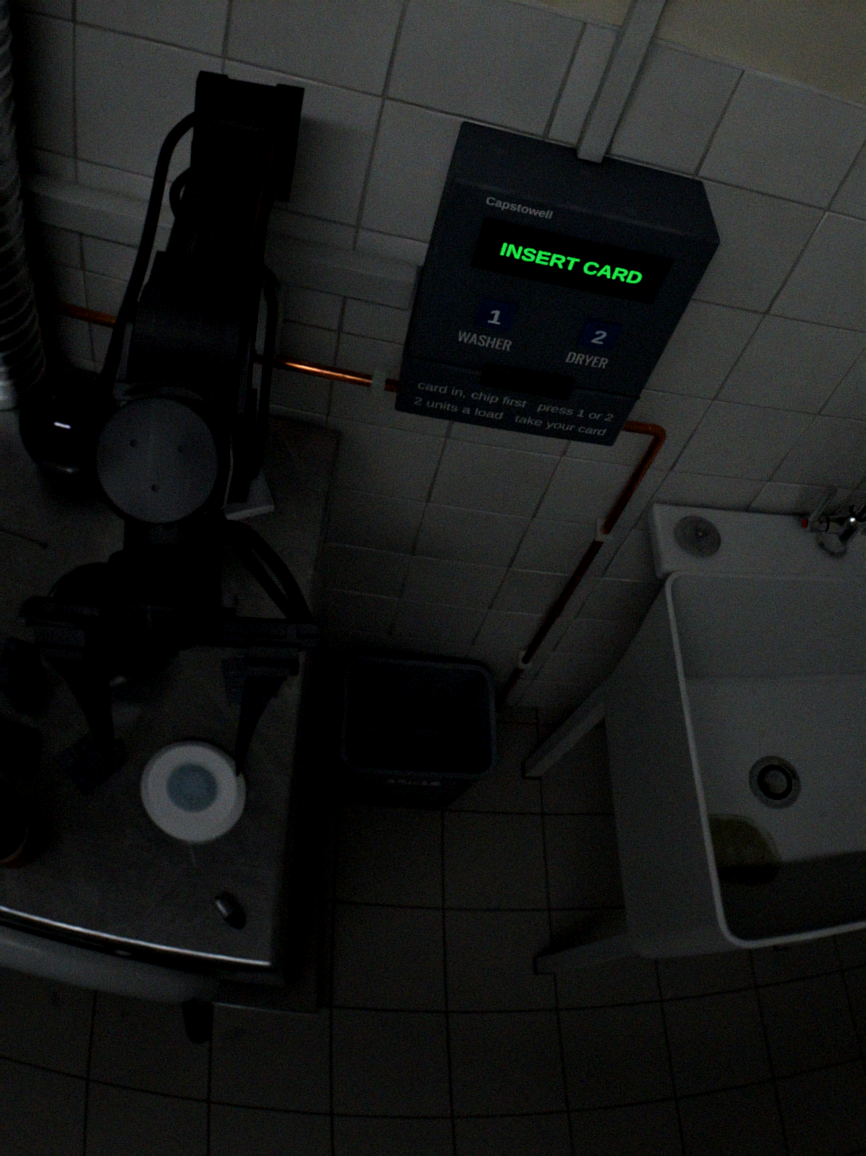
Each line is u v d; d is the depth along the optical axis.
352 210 0.768
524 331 0.745
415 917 1.086
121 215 0.690
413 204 0.774
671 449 1.046
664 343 0.778
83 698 0.321
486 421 0.812
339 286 0.774
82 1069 0.610
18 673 0.454
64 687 0.508
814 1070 1.006
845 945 1.256
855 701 1.239
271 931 0.428
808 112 0.773
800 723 1.173
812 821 1.027
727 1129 0.875
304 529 0.747
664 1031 1.027
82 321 0.800
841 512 1.104
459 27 0.677
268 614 0.656
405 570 1.155
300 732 0.770
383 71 0.689
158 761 0.489
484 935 1.099
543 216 0.673
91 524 0.640
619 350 0.776
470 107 0.722
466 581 1.190
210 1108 0.655
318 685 1.301
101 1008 0.715
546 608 1.269
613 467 1.053
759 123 0.773
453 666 1.269
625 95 0.706
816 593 1.092
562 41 0.698
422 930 1.069
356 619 1.239
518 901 1.177
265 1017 0.830
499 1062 0.901
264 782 0.528
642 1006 1.061
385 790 1.165
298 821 1.074
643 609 1.310
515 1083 0.874
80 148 0.680
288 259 0.747
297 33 0.656
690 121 0.762
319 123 0.709
